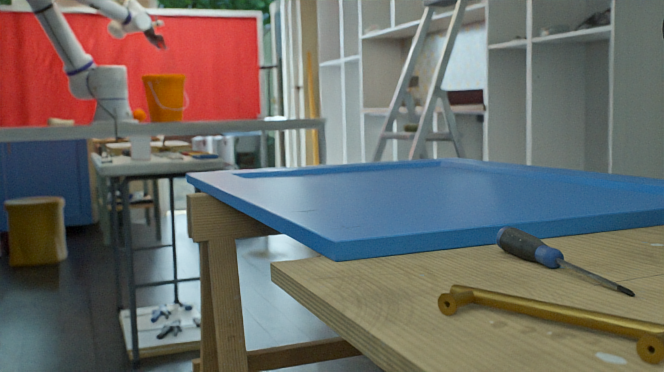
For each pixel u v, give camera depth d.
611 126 3.114
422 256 0.627
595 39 3.554
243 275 3.923
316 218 0.741
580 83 3.739
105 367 2.547
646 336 0.354
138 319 3.011
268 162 10.197
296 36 6.666
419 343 0.396
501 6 3.978
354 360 2.544
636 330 0.383
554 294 0.489
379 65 5.714
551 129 3.699
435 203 0.894
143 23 3.791
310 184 1.165
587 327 0.405
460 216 0.727
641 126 3.170
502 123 4.056
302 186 1.138
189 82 4.975
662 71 3.184
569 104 3.726
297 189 1.097
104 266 4.266
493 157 4.056
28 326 3.078
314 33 6.613
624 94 3.117
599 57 3.637
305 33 6.581
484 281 0.531
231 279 1.130
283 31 6.749
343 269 0.585
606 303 0.464
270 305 3.299
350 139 6.096
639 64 3.132
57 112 4.678
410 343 0.396
